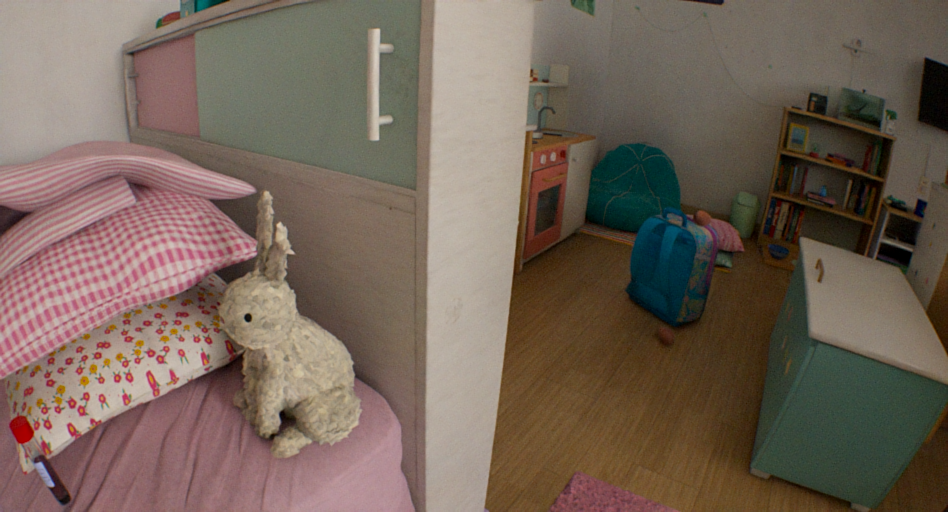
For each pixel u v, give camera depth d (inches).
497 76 16.65
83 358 14.79
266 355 15.65
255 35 19.46
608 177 118.16
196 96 26.51
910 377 26.88
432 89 14.10
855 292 39.29
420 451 20.64
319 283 21.39
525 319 68.87
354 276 19.47
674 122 119.79
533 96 93.66
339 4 15.61
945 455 34.46
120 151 22.18
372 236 17.95
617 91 127.18
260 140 21.50
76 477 12.82
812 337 32.43
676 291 65.16
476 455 25.30
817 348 32.54
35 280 12.24
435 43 13.53
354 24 15.46
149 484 13.47
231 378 19.84
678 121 118.97
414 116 15.09
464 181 16.87
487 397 24.01
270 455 15.85
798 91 95.36
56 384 13.56
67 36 28.84
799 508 34.21
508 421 48.61
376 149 16.65
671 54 113.76
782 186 104.79
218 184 18.56
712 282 83.06
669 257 62.29
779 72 96.98
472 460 25.06
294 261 22.26
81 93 31.91
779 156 94.47
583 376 56.25
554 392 53.33
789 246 99.68
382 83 15.51
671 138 121.81
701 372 56.63
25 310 11.58
